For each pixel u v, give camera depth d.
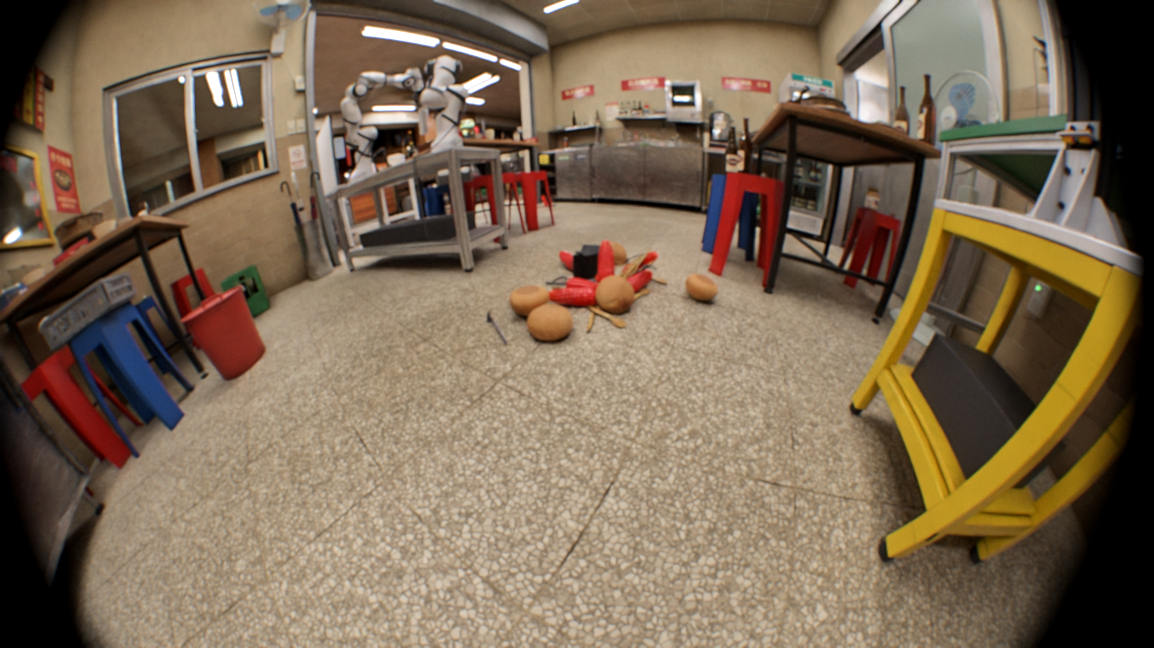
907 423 0.151
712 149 2.367
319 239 1.376
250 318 0.550
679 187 2.839
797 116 0.507
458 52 2.787
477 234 1.243
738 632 0.105
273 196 1.089
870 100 0.881
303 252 1.307
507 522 0.279
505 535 0.262
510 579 0.207
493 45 2.221
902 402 0.177
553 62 3.186
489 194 1.554
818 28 0.976
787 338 0.590
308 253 1.323
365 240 1.389
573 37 2.740
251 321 0.554
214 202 0.672
